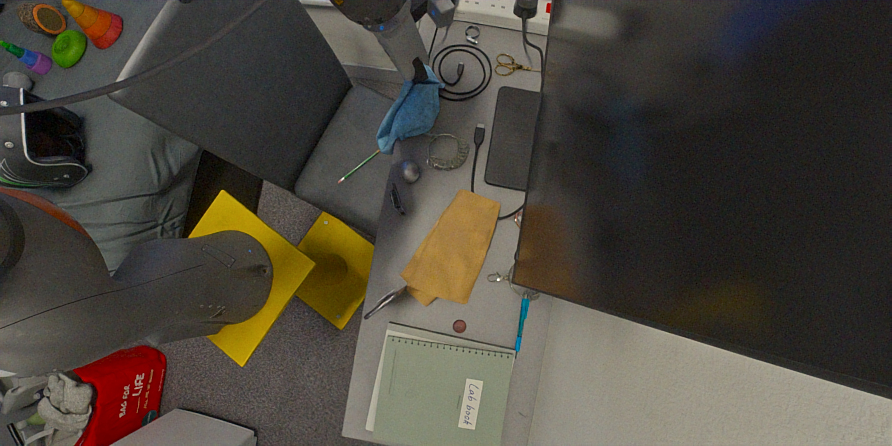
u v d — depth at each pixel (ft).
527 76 1.789
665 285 0.405
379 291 1.703
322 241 4.173
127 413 3.451
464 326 1.676
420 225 1.728
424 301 1.607
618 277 0.523
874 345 0.170
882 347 0.165
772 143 0.275
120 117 2.162
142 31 1.227
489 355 1.608
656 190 0.457
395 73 4.127
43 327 0.757
